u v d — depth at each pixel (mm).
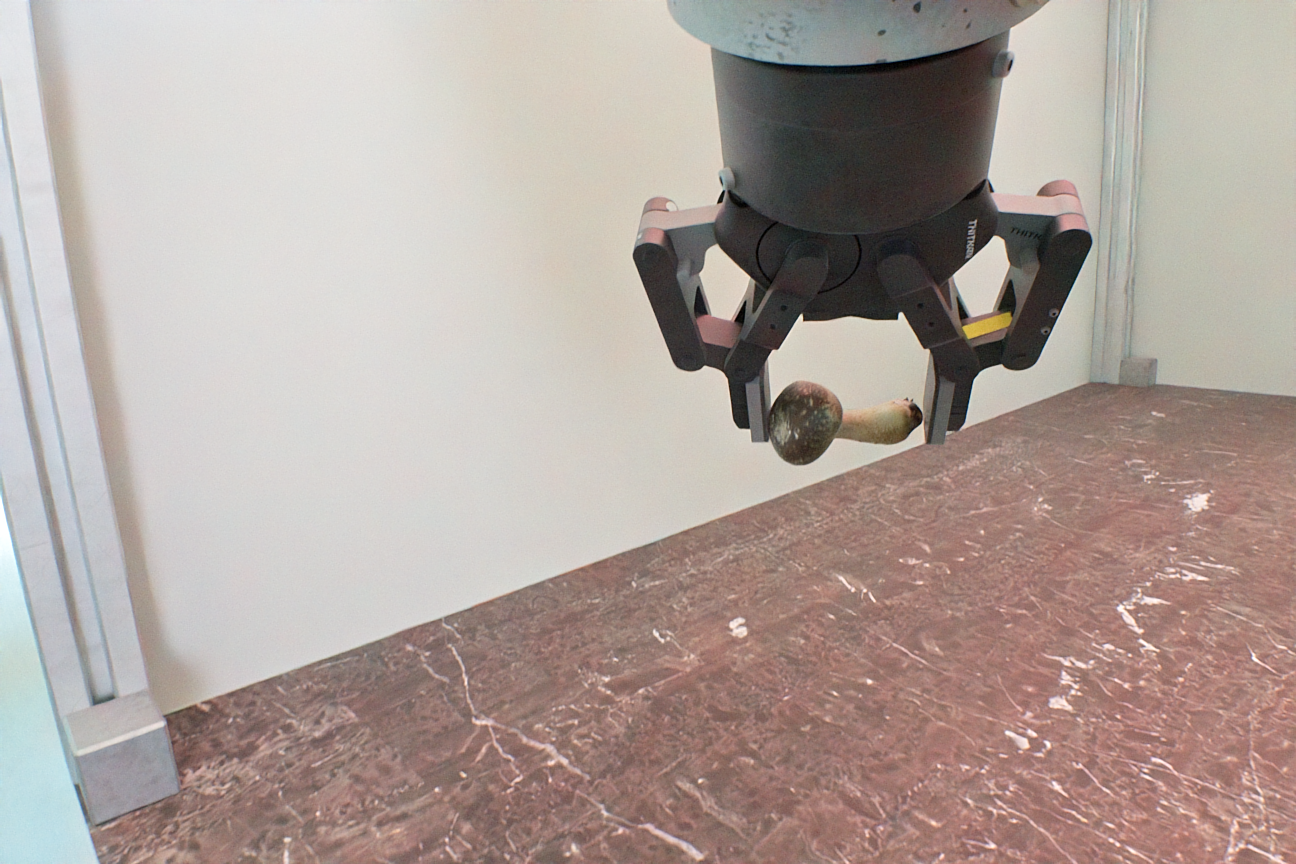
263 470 437
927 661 439
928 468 798
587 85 541
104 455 385
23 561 336
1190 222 1091
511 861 308
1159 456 797
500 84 498
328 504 463
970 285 916
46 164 322
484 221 505
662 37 577
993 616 486
